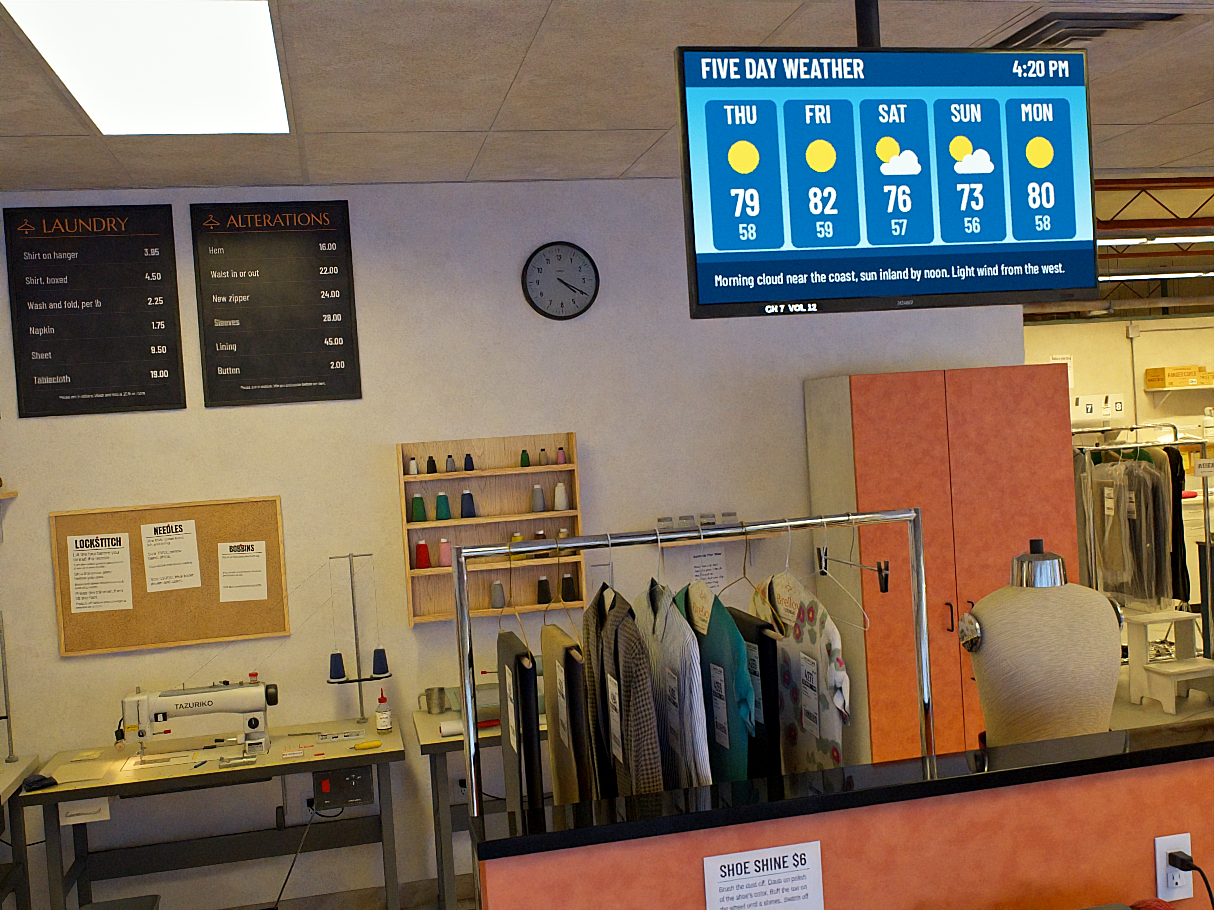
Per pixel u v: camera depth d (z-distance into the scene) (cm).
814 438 489.1
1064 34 338.0
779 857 195.4
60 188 433.0
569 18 286.6
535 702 217.4
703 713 214.7
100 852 431.5
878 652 454.7
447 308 465.9
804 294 193.4
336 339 456.3
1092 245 204.6
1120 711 681.5
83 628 437.5
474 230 467.7
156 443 443.5
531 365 473.3
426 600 464.6
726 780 224.7
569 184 475.5
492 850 184.0
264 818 453.9
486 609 468.2
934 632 459.6
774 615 250.0
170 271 443.0
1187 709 676.6
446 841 423.5
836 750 222.2
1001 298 201.1
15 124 346.7
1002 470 464.8
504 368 471.0
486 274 468.9
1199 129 457.4
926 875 201.5
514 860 186.3
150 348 441.9
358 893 460.8
